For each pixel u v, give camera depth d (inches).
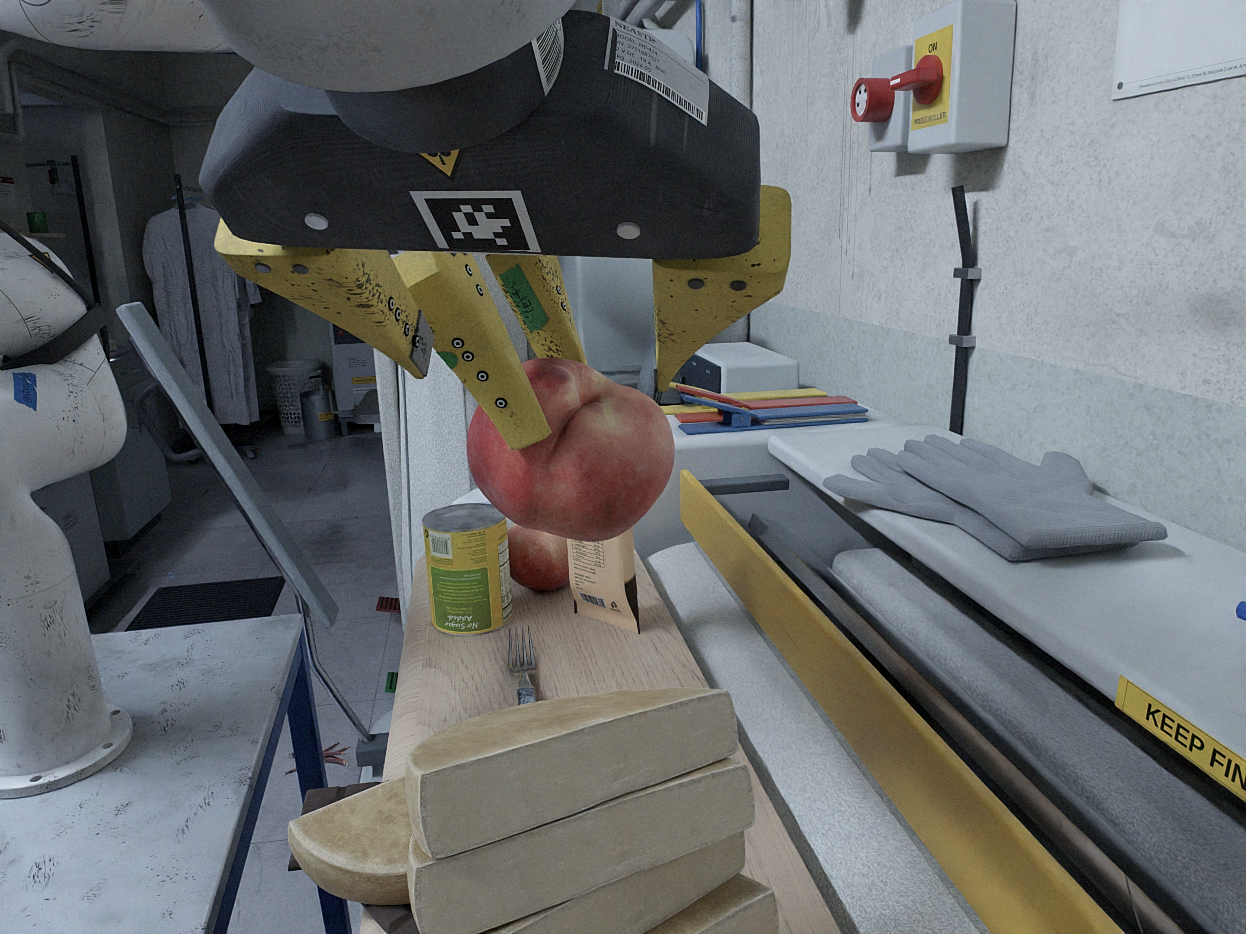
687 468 39.28
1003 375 36.78
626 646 28.31
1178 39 25.77
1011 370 36.18
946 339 41.14
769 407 42.45
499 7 4.92
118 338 192.71
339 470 197.96
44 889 20.39
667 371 11.09
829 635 22.53
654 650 27.99
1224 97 24.46
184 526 160.72
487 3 4.85
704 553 37.04
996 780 20.62
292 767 85.49
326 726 92.85
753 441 39.59
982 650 29.83
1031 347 34.71
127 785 24.58
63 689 24.65
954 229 39.67
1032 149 33.57
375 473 194.63
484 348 12.83
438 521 29.20
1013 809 24.58
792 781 22.05
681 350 10.39
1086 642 18.98
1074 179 31.32
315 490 182.38
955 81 33.98
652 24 89.78
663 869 12.63
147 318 55.77
